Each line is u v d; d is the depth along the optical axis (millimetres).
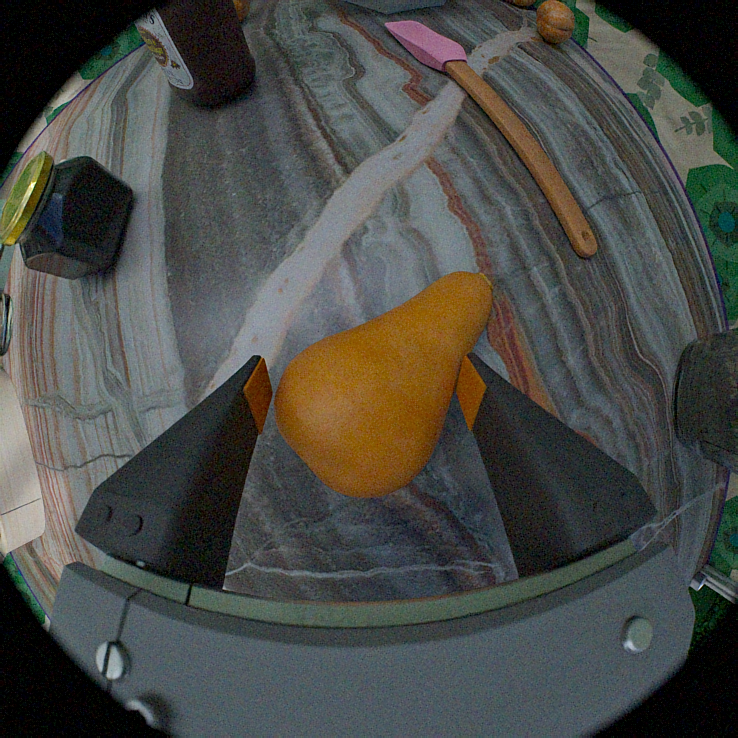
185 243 146
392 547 150
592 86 146
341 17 142
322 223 147
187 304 146
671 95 91
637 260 149
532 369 149
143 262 145
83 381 146
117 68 137
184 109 143
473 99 146
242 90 144
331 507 149
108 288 145
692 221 149
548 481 51
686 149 117
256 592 150
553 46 145
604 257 149
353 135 146
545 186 140
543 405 149
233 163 145
